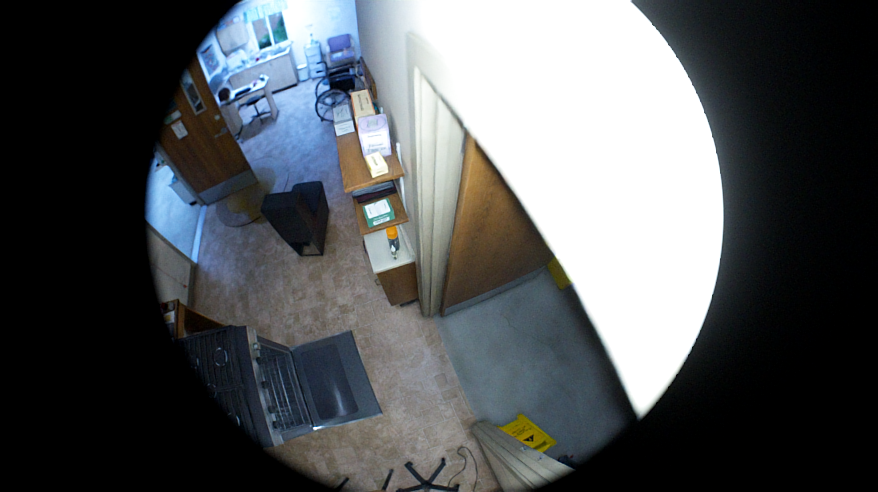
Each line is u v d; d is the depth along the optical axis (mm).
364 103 1018
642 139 125
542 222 250
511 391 1757
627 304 155
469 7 248
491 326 2108
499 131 277
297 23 3970
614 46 116
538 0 154
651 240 136
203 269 2238
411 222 1232
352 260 2452
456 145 708
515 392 1749
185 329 1659
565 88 176
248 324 1961
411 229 1303
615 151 151
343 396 1565
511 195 937
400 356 1942
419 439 1517
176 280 1781
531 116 232
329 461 1320
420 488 1177
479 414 1649
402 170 960
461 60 321
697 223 97
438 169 739
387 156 1005
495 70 258
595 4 110
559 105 190
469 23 264
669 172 111
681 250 112
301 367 1661
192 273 2135
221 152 2399
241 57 3676
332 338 1836
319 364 1698
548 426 1534
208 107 1916
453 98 362
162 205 2789
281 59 4108
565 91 177
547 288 2310
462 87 323
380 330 2068
